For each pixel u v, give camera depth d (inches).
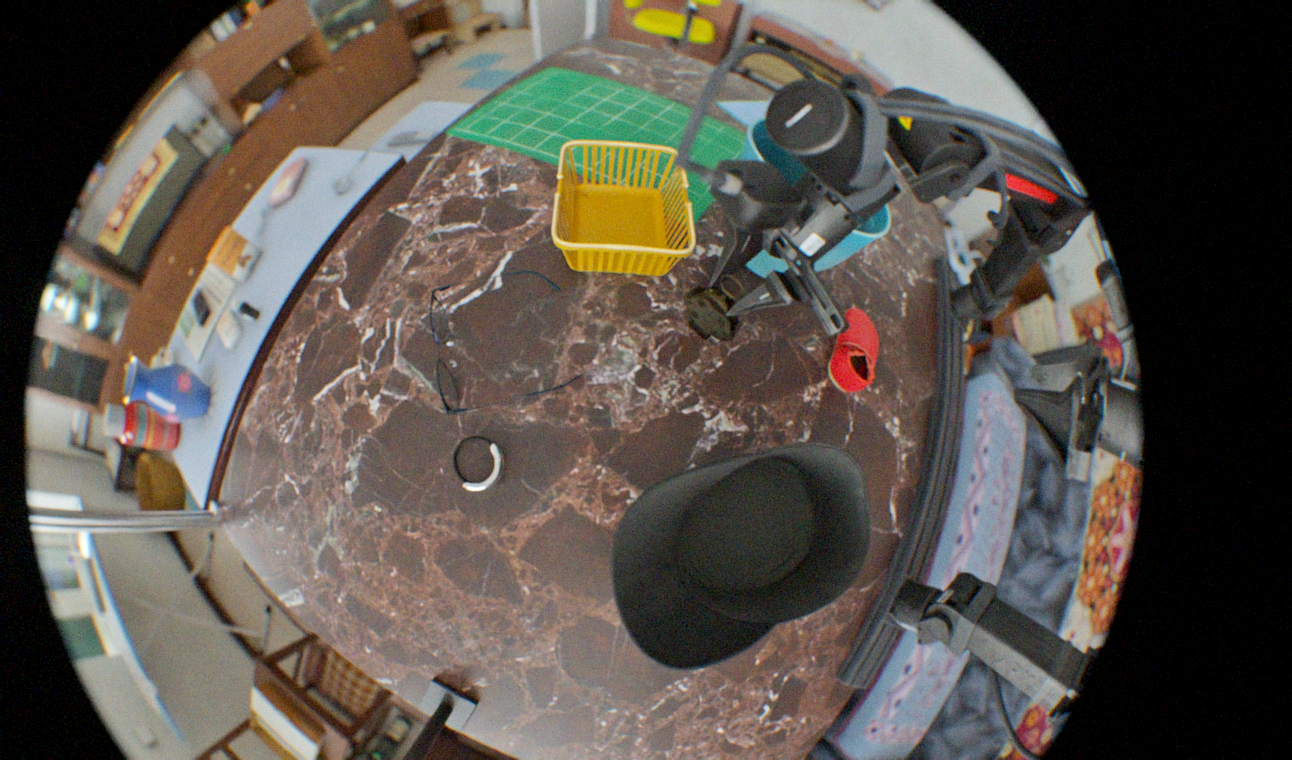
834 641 13.70
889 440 14.90
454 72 58.36
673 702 13.49
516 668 13.72
